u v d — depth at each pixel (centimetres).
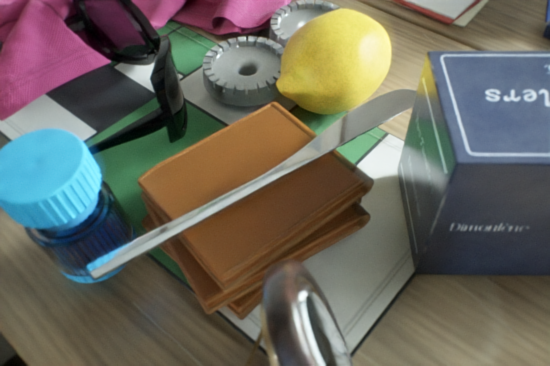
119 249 26.8
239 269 26.7
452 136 24.5
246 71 43.2
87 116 40.9
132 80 43.8
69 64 42.9
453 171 23.9
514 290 30.7
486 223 26.9
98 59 44.2
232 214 29.0
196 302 30.5
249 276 27.9
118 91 42.9
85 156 26.3
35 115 41.0
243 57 42.8
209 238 28.0
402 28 48.5
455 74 27.4
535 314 29.7
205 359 28.3
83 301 30.7
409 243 32.6
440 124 25.9
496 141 24.3
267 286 20.7
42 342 29.1
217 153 32.2
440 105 26.0
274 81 39.8
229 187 30.3
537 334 28.9
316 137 32.4
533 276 31.3
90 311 30.3
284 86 36.1
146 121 34.3
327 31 35.9
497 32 47.8
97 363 28.3
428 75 28.3
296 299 20.2
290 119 34.2
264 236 28.0
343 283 30.8
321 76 35.7
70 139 26.9
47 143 26.8
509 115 25.4
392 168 36.8
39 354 28.7
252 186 29.5
